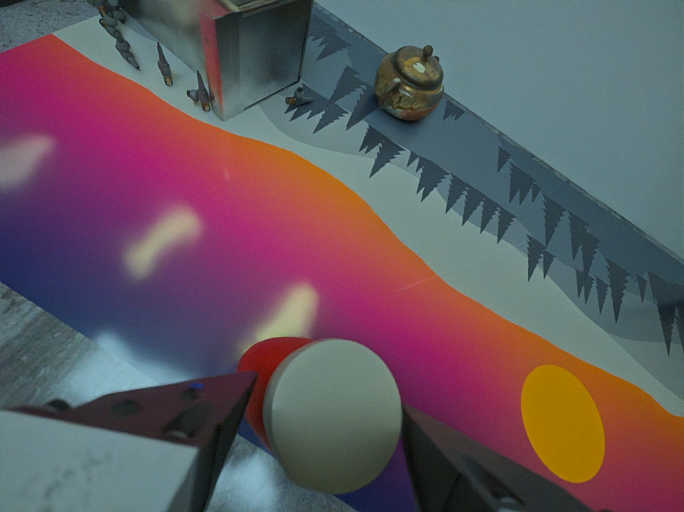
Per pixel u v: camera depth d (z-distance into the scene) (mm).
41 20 341
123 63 350
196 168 324
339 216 355
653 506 327
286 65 377
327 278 319
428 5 445
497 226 430
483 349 341
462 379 319
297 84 423
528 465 303
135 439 53
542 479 78
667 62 370
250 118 374
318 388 103
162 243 282
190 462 52
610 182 506
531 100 472
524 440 312
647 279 486
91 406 63
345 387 106
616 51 385
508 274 399
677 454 364
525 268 413
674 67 371
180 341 255
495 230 425
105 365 234
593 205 525
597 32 380
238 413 92
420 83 396
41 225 258
